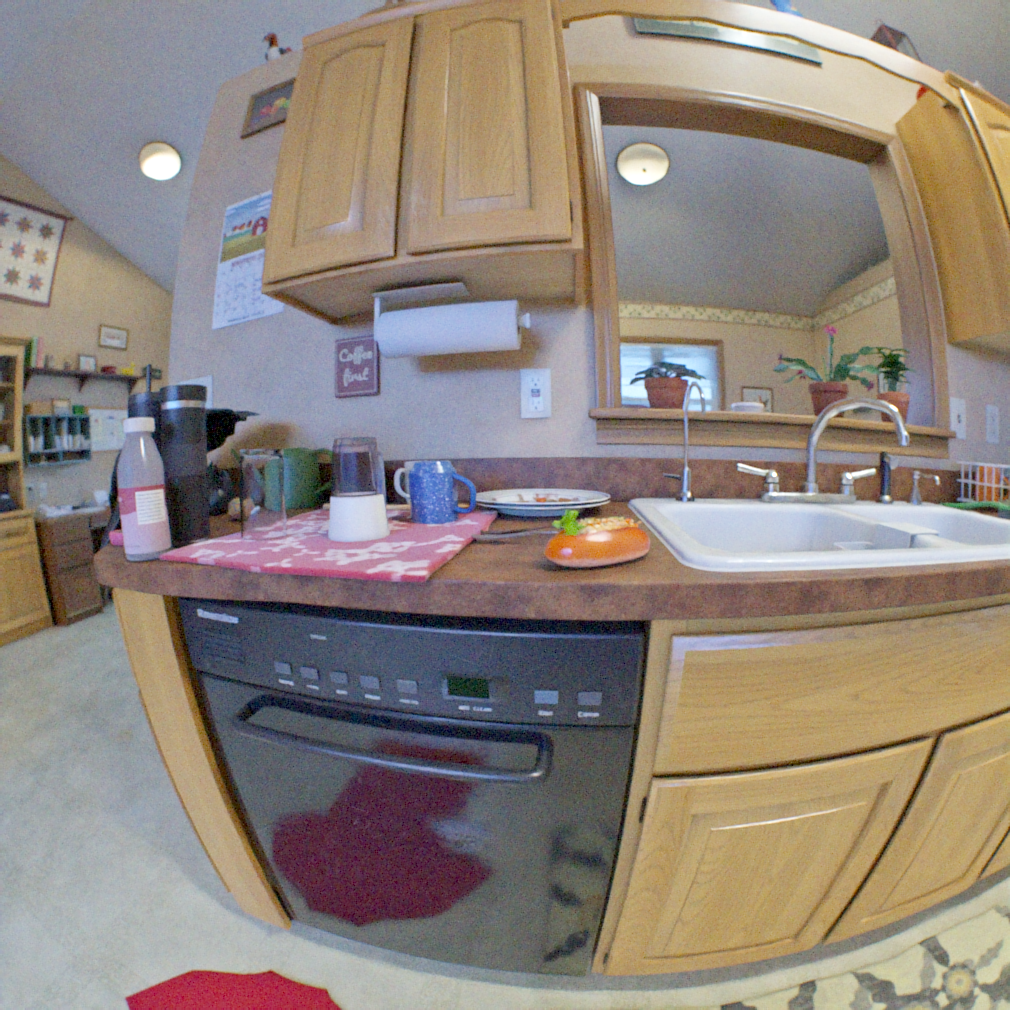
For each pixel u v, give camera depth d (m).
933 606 0.378
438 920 0.536
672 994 0.510
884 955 0.408
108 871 0.631
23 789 0.745
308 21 1.232
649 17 0.548
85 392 2.600
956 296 0.716
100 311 2.600
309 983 0.528
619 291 3.720
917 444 0.851
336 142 0.664
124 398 3.043
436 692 0.458
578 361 0.979
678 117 0.885
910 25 0.674
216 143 1.017
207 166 1.034
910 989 0.285
